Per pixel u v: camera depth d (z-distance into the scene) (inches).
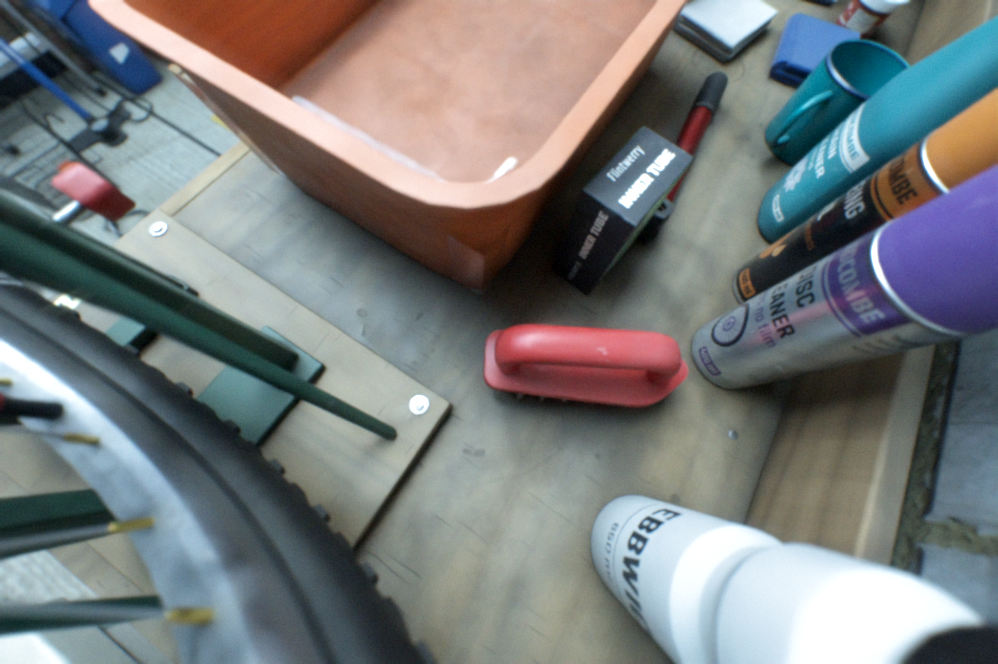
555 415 11.05
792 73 16.21
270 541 5.18
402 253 12.55
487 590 9.46
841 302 7.00
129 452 5.52
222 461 6.14
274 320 10.76
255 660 3.53
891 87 9.67
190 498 5.12
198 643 3.90
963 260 5.27
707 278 12.97
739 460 10.94
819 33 16.59
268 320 10.75
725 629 4.50
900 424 8.12
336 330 10.78
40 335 6.68
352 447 9.74
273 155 10.87
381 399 10.20
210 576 4.33
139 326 9.99
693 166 14.65
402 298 12.00
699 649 5.21
